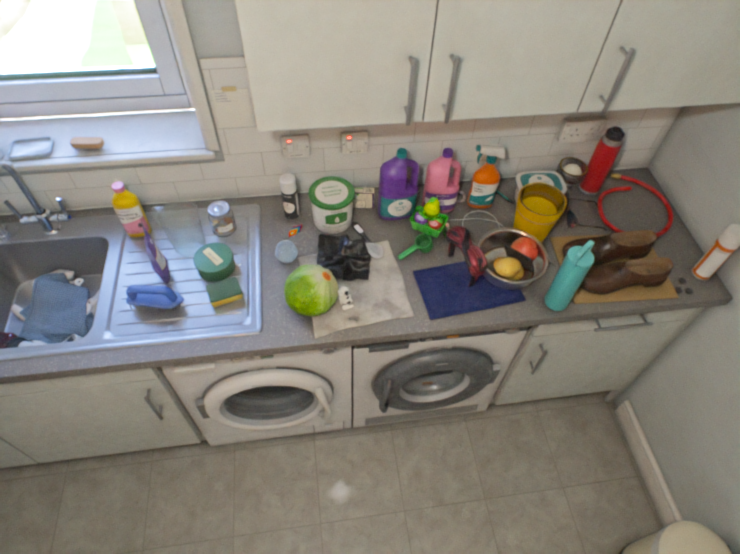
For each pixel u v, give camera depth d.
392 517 2.093
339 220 1.711
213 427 2.057
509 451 2.269
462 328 1.569
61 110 1.712
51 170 1.652
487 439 2.296
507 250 1.631
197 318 1.551
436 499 2.140
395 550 2.023
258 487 2.139
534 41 1.170
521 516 2.115
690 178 1.809
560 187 1.810
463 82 1.228
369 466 2.207
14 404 1.621
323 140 1.703
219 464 2.187
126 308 1.561
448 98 1.208
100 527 2.029
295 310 1.501
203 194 1.812
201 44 1.402
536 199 1.722
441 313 1.586
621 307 1.632
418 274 1.670
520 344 1.883
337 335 1.531
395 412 2.209
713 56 1.273
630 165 2.010
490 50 1.172
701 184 1.761
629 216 1.866
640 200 1.916
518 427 2.334
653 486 2.154
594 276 1.645
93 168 1.669
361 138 1.704
